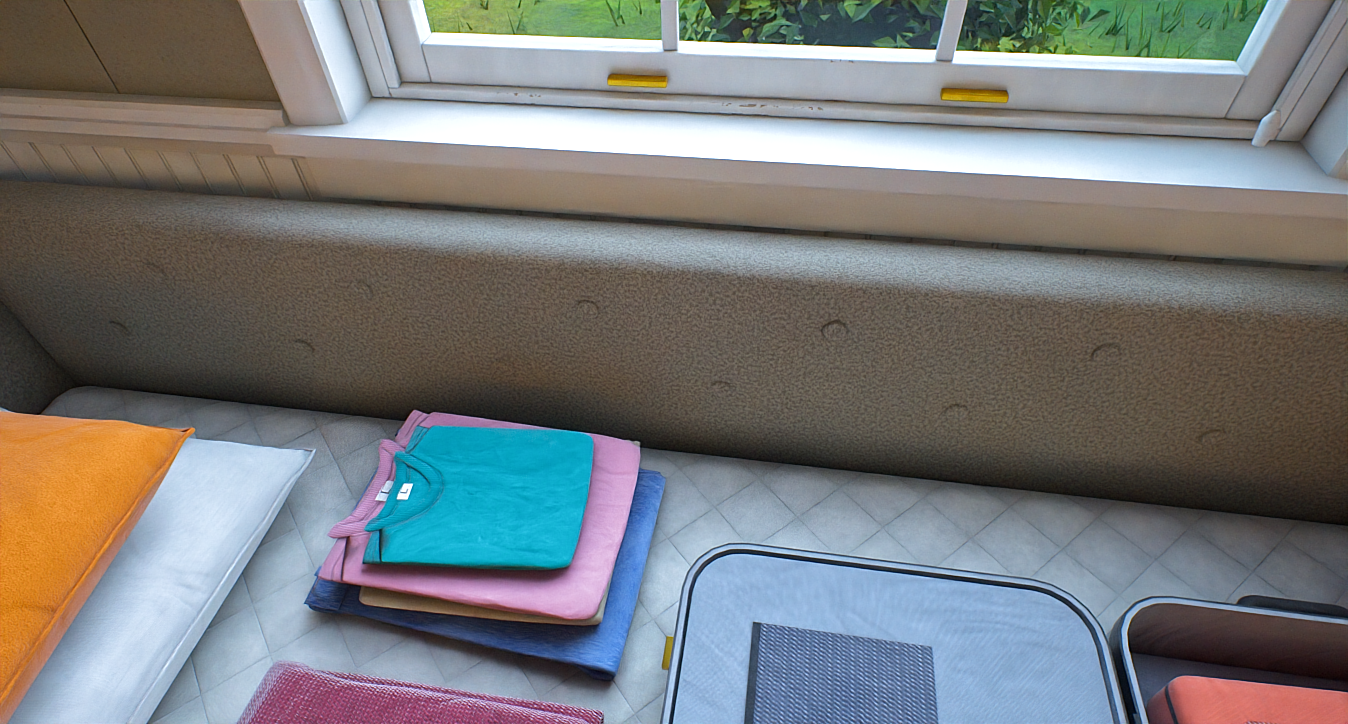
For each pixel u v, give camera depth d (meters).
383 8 0.728
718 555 0.655
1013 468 0.826
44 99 0.780
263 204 0.781
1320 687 0.634
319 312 0.828
